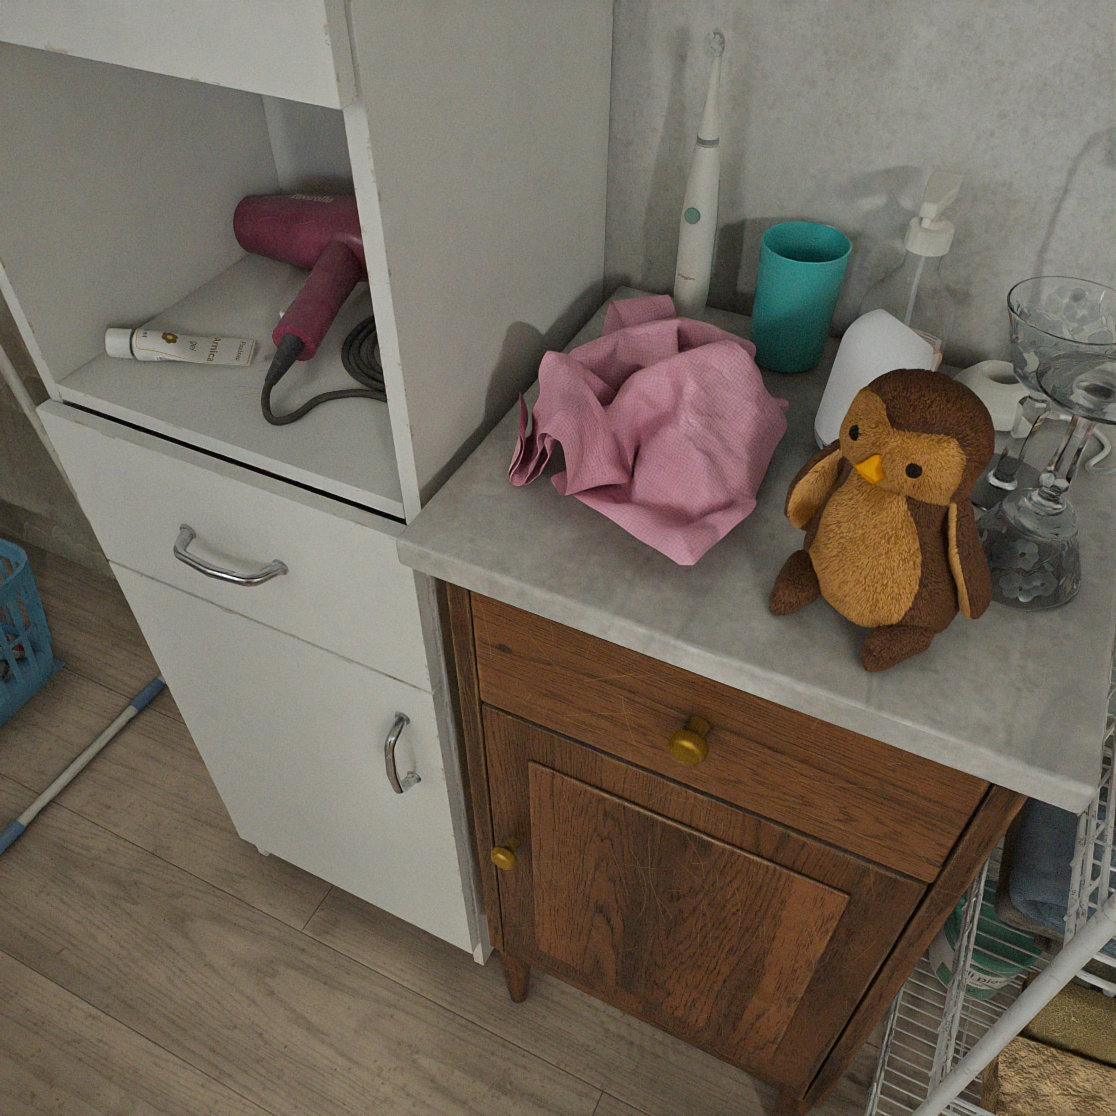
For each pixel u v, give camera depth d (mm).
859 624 582
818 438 689
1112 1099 748
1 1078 1189
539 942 1034
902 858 654
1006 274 726
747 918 794
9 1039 1221
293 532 760
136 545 896
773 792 664
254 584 789
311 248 892
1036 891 841
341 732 964
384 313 586
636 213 830
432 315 624
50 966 1287
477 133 604
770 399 646
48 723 1564
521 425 643
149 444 779
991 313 750
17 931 1320
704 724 644
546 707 723
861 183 730
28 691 1588
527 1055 1211
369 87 494
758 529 641
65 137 745
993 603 595
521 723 759
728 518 612
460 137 587
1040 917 847
